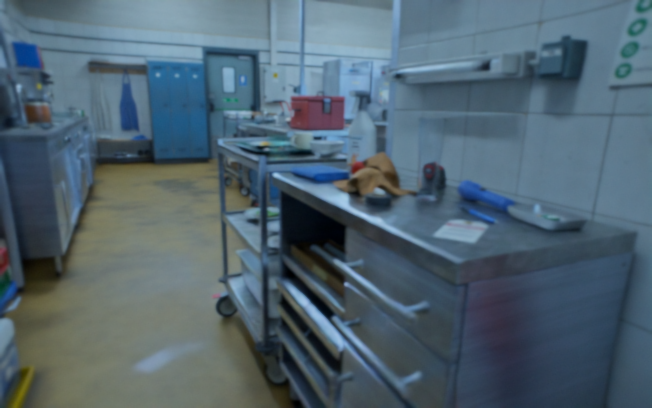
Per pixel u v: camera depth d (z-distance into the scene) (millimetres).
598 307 815
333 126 3596
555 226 791
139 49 7763
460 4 1190
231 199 5102
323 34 9101
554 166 973
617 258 802
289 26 8771
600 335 840
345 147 4675
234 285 2145
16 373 1694
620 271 816
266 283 1579
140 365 1852
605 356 864
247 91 8830
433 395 728
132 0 7550
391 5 9131
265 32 8604
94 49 7484
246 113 5590
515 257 686
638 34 805
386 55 9814
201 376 1785
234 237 3647
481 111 1157
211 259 3123
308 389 1450
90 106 7660
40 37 7159
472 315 677
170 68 7523
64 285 2639
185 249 3327
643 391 856
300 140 1821
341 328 915
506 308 706
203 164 7983
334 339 1121
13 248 2468
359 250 920
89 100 7632
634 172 824
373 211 926
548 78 920
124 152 7723
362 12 9341
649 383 845
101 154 7912
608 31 849
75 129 4125
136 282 2703
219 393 1683
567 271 750
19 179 2531
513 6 1035
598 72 868
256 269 2249
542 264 717
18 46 5718
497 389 748
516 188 1075
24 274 2798
